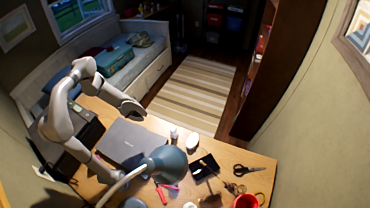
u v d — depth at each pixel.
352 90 0.237
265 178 0.565
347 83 0.264
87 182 0.572
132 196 0.546
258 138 1.158
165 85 2.072
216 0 2.251
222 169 0.620
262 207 0.477
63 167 0.521
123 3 2.115
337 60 0.325
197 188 0.570
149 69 1.836
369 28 0.142
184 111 1.763
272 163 0.609
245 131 1.357
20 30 0.850
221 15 2.173
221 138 1.513
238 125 1.340
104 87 0.464
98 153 0.681
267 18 1.103
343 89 0.282
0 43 0.669
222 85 2.036
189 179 0.599
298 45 0.606
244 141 1.469
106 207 0.502
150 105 1.842
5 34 0.696
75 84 0.343
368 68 0.161
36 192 0.260
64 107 0.274
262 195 0.514
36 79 1.201
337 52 0.325
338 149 0.247
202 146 0.704
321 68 0.440
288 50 0.659
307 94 0.537
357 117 0.200
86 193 0.534
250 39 2.511
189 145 0.678
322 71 0.430
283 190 0.456
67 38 1.477
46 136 0.238
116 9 2.044
